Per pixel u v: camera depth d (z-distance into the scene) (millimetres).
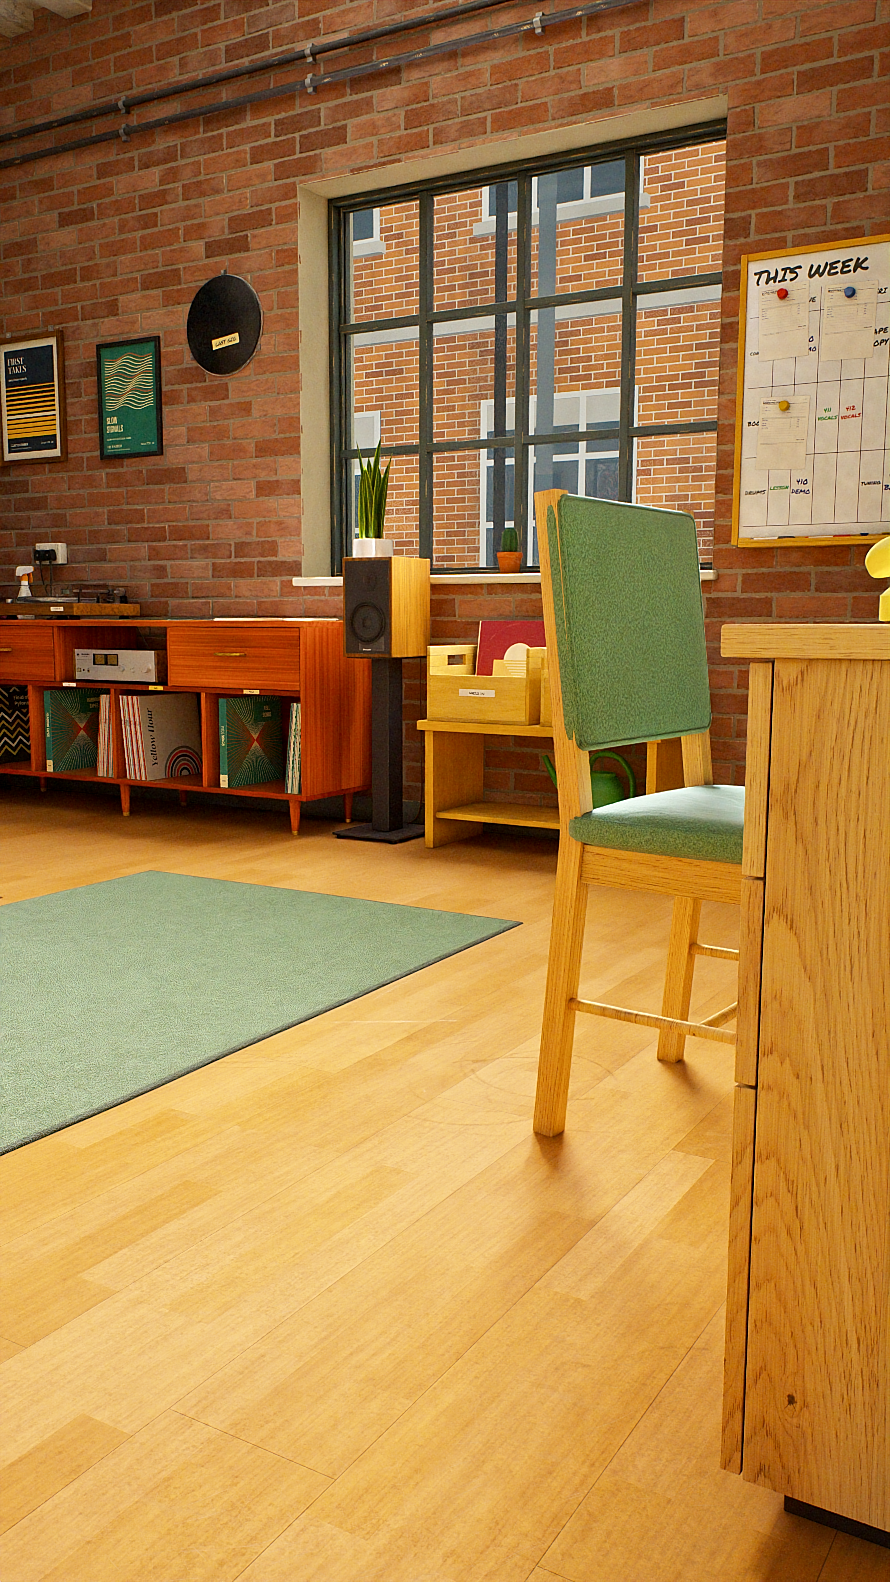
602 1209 1612
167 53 4805
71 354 5244
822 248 3654
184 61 4770
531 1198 1642
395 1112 1927
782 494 3801
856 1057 968
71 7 4949
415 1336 1325
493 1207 1616
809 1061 988
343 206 4737
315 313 4721
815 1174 996
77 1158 1759
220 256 4795
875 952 951
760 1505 1073
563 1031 1808
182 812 4922
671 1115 1919
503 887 3556
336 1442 1154
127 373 5082
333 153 4486
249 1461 1127
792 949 984
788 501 3795
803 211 3693
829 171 3646
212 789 4524
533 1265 1471
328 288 4777
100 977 2630
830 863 961
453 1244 1520
